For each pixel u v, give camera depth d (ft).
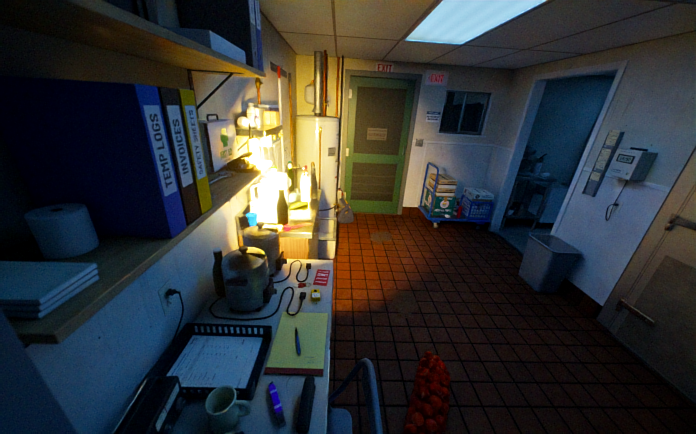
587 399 5.380
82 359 2.083
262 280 3.774
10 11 1.235
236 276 3.530
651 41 6.483
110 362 2.350
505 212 12.714
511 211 12.811
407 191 13.772
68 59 1.882
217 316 3.742
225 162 3.723
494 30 6.435
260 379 2.954
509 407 5.149
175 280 3.269
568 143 12.969
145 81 2.631
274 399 2.693
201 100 3.706
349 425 3.394
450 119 19.647
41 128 1.506
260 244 4.317
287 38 8.461
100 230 1.769
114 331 2.380
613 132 7.181
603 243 7.440
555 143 12.953
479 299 8.103
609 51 7.493
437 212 12.675
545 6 4.884
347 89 11.705
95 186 1.643
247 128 4.596
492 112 12.292
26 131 1.513
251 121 4.603
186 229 1.942
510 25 6.005
